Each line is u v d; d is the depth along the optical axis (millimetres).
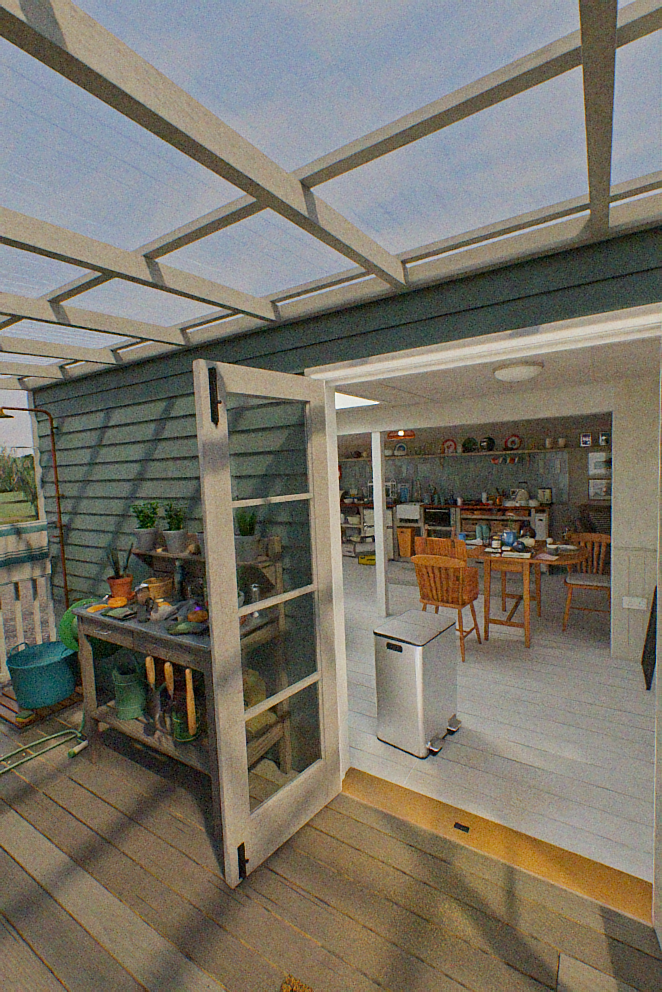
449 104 865
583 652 3446
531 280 1495
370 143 959
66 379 3018
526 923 1469
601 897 1539
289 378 1787
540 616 4244
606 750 2303
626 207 1300
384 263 1480
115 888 1656
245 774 1657
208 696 1811
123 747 2503
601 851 1722
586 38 642
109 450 2919
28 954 1440
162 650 1960
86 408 3013
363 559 6678
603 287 1392
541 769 2185
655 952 1368
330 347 1945
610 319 1367
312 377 1980
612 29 631
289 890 1618
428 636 2339
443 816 1917
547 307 1478
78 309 1830
